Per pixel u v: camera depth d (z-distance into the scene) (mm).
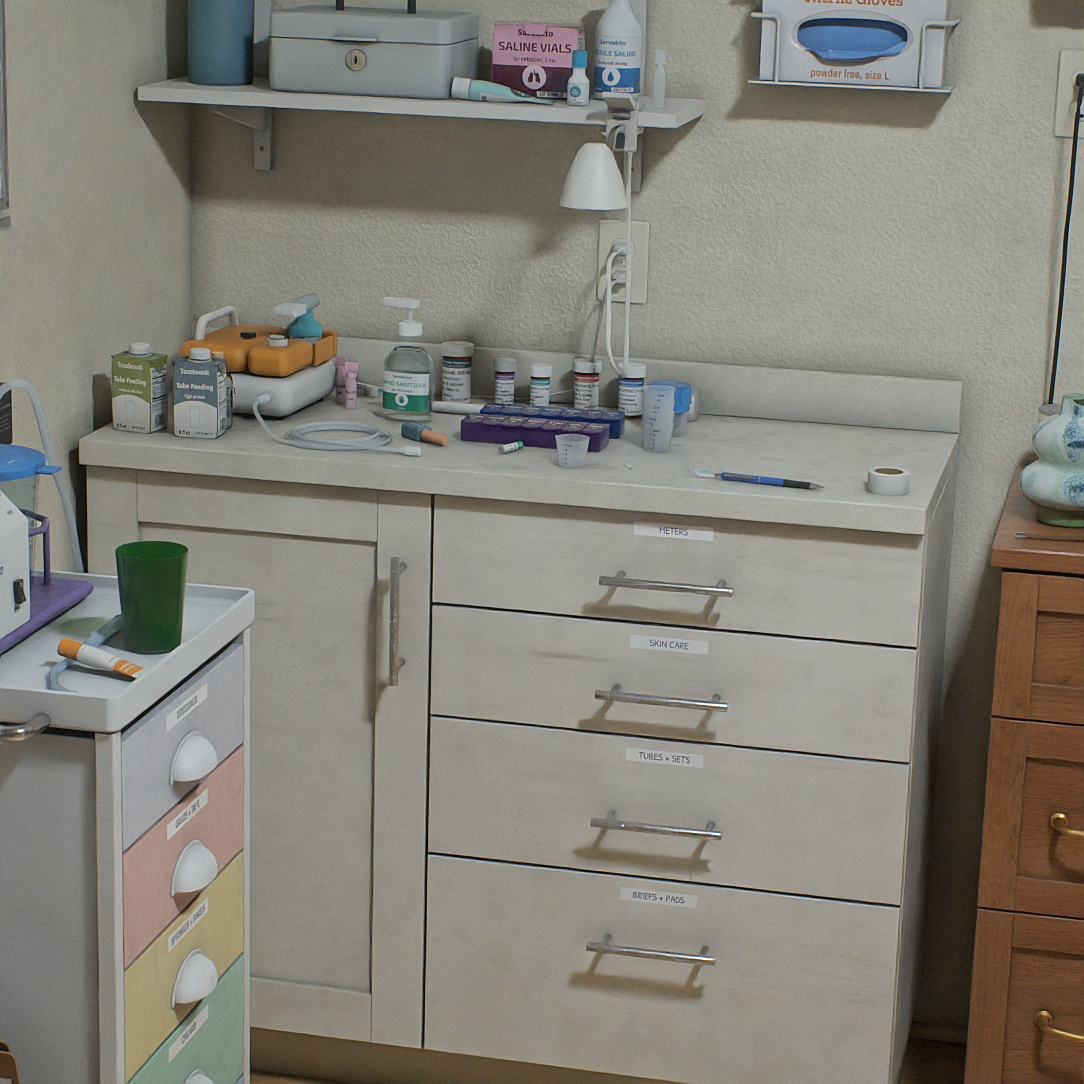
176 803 2851
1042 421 3384
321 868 3628
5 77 3235
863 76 3578
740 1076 3551
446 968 3612
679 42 3705
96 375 3629
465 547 3463
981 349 3710
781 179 3718
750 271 3758
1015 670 3319
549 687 3482
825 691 3398
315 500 3495
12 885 2721
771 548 3370
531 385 3757
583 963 3564
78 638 2881
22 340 3385
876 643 3383
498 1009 3609
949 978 3940
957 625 3811
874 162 3683
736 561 3384
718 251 3762
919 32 3550
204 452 3492
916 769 3488
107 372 3666
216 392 3534
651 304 3802
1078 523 3377
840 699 3396
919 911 3758
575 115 3527
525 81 3640
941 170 3665
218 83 3696
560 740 3496
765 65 3602
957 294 3700
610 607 3437
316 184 3873
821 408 3745
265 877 3651
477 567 3466
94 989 2728
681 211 3761
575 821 3518
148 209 3761
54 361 3488
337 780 3592
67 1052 2753
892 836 3423
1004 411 3723
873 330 3738
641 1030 3568
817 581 3366
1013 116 3626
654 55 3717
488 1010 3612
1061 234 3648
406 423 3588
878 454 3572
